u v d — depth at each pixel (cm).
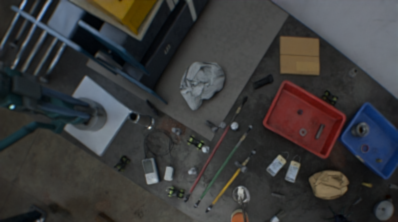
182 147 67.4
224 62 64.7
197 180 67.5
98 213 156.5
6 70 25.9
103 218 151.1
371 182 73.5
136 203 157.7
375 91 69.5
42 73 61.3
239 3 62.7
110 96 62.2
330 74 67.8
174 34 54.8
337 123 67.0
